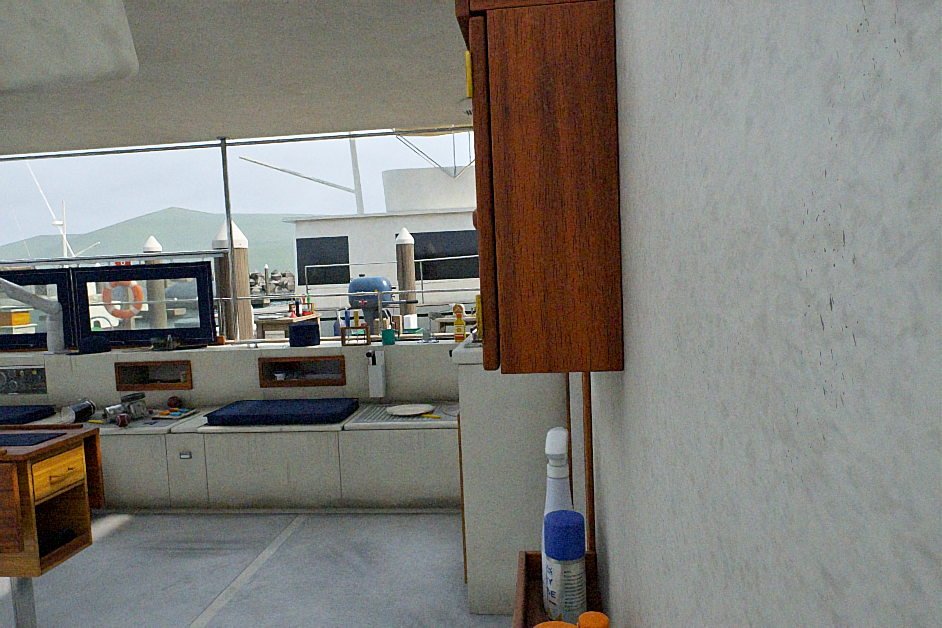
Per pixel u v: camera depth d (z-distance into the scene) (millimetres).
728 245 271
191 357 4080
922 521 137
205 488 3557
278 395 4039
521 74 631
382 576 2682
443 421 3420
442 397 3929
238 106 3519
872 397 156
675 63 361
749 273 245
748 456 254
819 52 178
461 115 3943
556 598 937
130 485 3603
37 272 4484
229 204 4292
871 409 157
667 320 411
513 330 652
